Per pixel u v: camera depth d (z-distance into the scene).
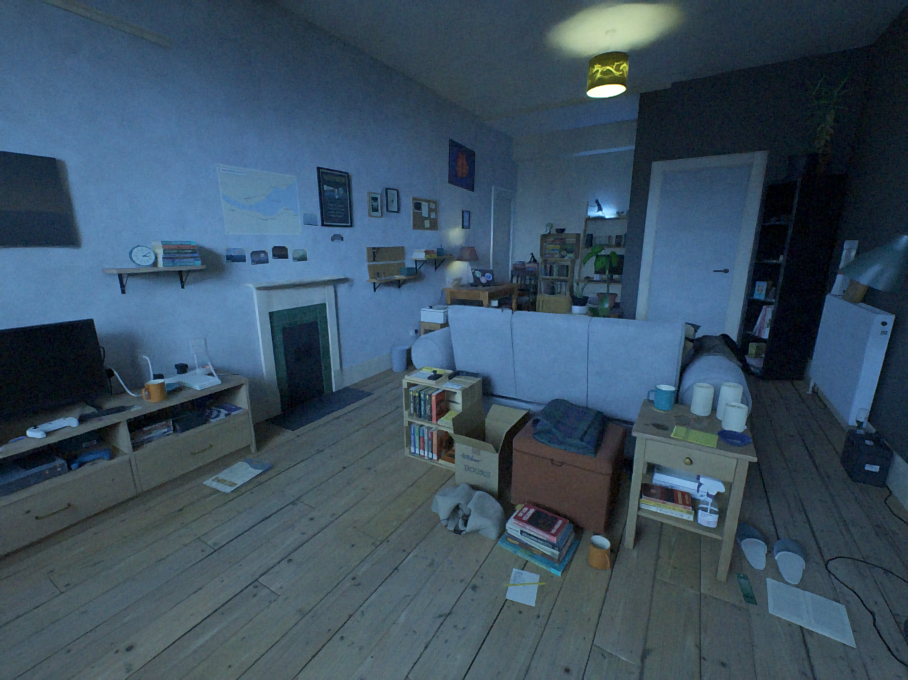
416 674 1.219
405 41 3.237
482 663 1.249
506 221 6.291
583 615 1.407
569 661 1.253
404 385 2.356
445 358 2.602
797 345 3.670
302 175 3.040
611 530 1.820
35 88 1.808
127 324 2.207
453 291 4.832
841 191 3.349
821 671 1.221
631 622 1.380
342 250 3.469
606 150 5.577
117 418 1.860
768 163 3.833
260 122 2.712
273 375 3.004
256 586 1.536
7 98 1.741
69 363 1.880
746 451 1.420
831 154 3.601
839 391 2.694
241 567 1.628
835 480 2.188
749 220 3.983
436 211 4.597
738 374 1.906
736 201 4.021
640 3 2.733
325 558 1.670
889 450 2.062
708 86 3.945
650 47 3.354
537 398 2.439
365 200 3.632
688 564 1.626
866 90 3.341
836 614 1.396
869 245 2.848
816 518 1.891
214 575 1.589
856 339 2.539
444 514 1.842
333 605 1.454
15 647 1.313
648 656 1.267
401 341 4.339
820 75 3.534
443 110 4.494
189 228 2.415
